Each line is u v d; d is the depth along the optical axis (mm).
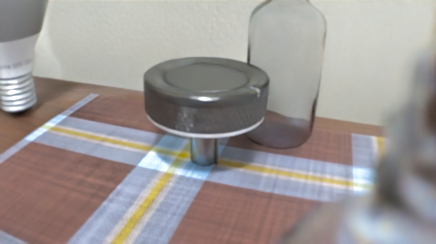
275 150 201
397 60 246
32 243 129
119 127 220
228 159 192
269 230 144
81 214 148
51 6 310
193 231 143
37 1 200
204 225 146
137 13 289
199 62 191
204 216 151
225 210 155
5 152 187
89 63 321
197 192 166
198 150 182
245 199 162
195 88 159
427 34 233
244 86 163
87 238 135
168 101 152
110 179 172
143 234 140
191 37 285
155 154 194
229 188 169
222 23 274
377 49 248
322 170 184
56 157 186
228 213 153
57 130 213
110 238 136
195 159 185
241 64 187
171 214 152
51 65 334
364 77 258
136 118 232
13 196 154
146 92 163
